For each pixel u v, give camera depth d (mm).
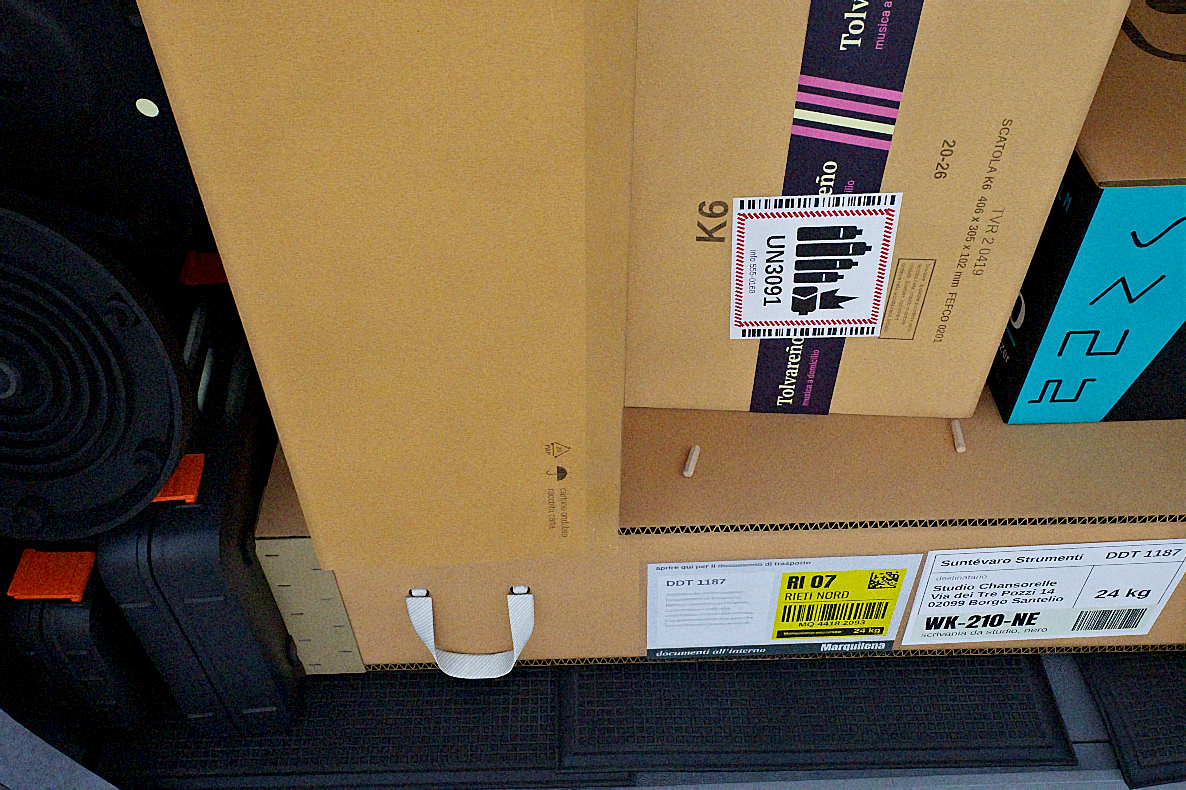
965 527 826
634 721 927
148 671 907
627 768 898
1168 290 776
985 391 909
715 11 640
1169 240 742
